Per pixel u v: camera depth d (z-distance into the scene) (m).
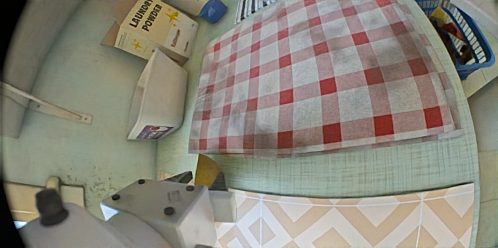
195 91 0.293
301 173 0.140
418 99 0.083
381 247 0.078
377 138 0.100
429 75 0.077
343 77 0.127
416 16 0.088
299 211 0.129
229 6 0.310
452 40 0.479
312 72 0.147
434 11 0.444
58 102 0.163
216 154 0.213
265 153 0.158
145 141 0.362
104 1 0.229
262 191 0.160
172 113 0.273
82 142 0.213
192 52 0.361
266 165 0.164
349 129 0.115
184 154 0.272
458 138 0.061
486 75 0.321
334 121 0.124
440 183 0.065
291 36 0.172
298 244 0.120
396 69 0.098
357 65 0.121
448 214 0.052
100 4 0.221
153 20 0.276
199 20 0.415
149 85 0.233
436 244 0.051
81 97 0.215
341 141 0.117
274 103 0.167
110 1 0.245
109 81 0.281
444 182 0.063
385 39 0.105
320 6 0.154
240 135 0.183
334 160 0.125
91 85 0.238
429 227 0.060
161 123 0.253
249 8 0.247
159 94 0.251
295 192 0.139
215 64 0.255
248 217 0.159
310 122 0.137
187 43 0.361
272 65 0.180
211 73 0.251
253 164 0.174
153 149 0.379
